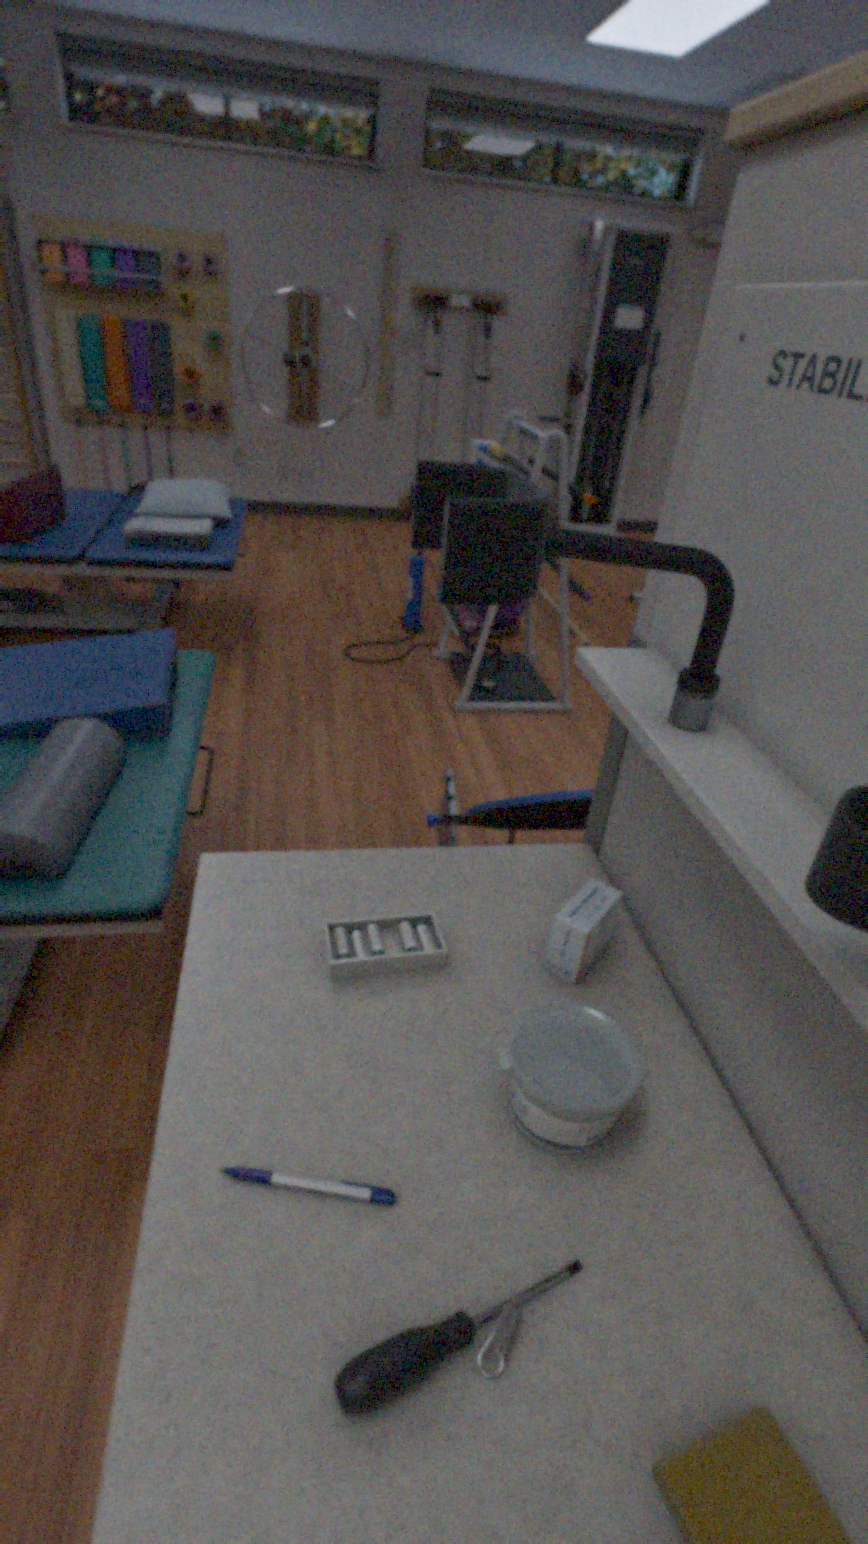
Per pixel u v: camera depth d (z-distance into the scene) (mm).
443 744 3179
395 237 5481
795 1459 480
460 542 503
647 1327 559
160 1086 1709
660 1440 502
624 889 982
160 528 3295
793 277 645
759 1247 615
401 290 5662
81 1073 1720
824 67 4400
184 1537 444
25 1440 1171
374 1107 693
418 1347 511
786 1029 662
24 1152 1555
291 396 5884
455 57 4848
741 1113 729
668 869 867
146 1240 581
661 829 883
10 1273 1365
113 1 4462
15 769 1740
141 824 1604
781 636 636
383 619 4396
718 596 625
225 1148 648
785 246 655
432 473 611
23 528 3150
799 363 611
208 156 5105
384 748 3108
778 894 493
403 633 4232
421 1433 495
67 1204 1475
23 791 1495
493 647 3649
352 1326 543
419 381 5989
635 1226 621
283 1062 726
